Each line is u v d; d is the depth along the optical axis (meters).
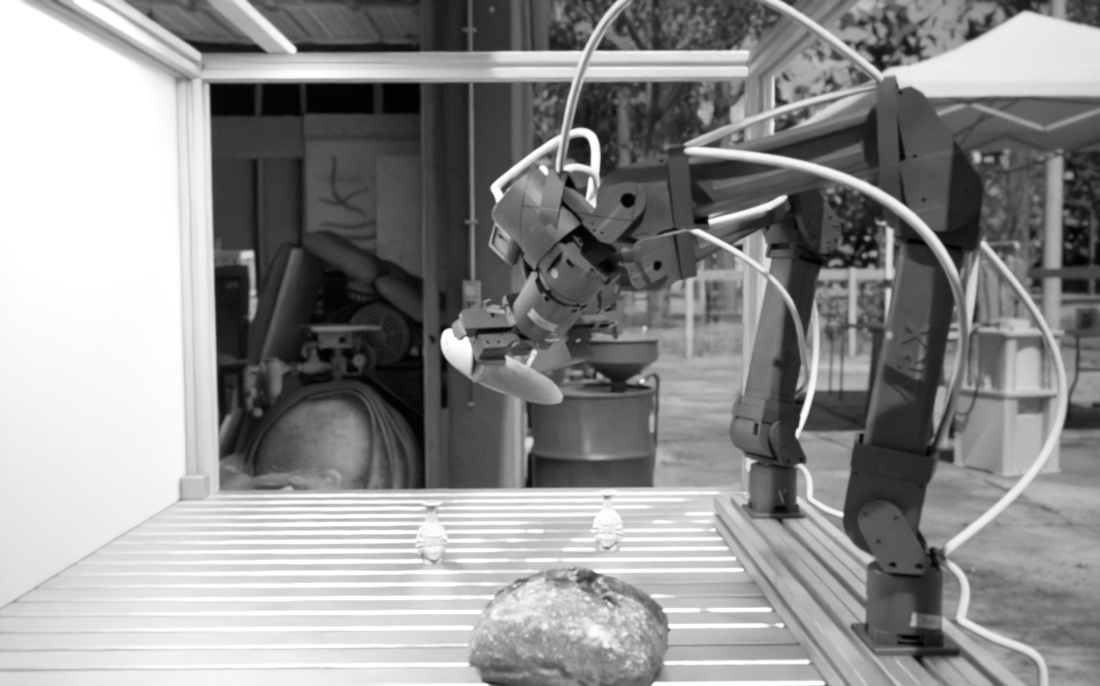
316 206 10.956
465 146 3.817
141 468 1.598
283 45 1.712
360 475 3.884
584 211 0.963
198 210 1.775
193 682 0.959
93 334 1.429
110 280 1.486
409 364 4.336
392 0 8.295
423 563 1.356
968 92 6.814
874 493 0.900
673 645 1.057
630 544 1.452
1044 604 3.929
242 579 1.290
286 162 11.025
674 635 1.079
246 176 11.032
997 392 6.508
